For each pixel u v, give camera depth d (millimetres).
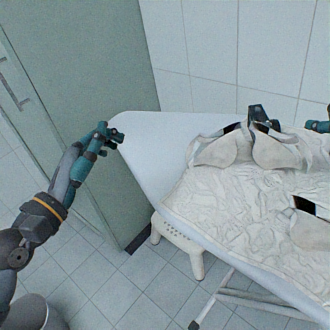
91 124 994
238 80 879
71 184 411
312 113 778
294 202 407
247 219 520
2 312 347
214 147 586
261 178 588
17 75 771
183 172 643
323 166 581
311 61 696
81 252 1590
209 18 815
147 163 692
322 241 422
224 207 550
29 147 1371
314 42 665
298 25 666
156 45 1030
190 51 939
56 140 913
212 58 895
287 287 421
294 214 432
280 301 914
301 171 582
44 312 1278
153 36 1013
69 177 411
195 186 605
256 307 986
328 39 642
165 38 979
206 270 1380
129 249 1480
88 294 1399
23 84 784
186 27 890
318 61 685
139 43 1026
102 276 1457
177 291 1329
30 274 1544
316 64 693
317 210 399
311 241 431
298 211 395
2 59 737
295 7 648
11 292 359
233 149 586
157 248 1520
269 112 873
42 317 1293
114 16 907
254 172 604
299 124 827
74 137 960
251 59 804
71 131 942
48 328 1091
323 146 623
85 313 1331
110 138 493
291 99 796
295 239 442
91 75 922
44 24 754
